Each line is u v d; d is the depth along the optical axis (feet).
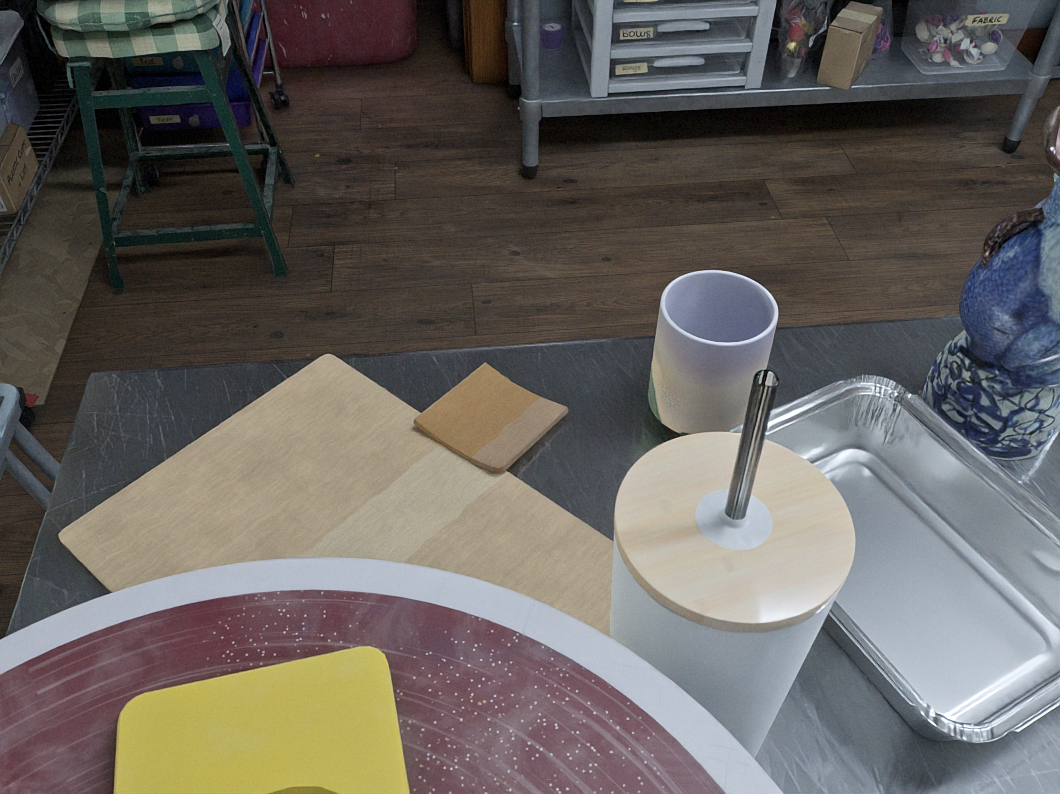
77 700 1.009
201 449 1.989
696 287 1.972
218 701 0.966
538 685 1.021
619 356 2.209
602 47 7.445
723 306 2.005
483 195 8.044
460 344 6.741
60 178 8.181
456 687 1.020
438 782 0.948
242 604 1.091
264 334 6.812
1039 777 1.523
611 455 1.997
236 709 0.960
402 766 0.921
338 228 7.711
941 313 6.984
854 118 8.946
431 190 8.096
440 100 9.174
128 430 2.045
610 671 1.037
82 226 7.692
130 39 6.007
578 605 1.727
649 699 1.015
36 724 0.990
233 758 0.925
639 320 6.924
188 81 7.545
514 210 7.891
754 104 7.922
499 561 1.794
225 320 6.918
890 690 1.577
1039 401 1.890
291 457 1.974
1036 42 9.696
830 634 1.696
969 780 1.519
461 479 1.933
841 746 1.558
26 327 6.832
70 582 1.776
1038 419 1.916
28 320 6.885
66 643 1.056
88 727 0.988
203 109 7.724
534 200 7.994
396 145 8.600
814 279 7.259
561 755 0.968
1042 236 1.719
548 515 1.870
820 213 7.867
